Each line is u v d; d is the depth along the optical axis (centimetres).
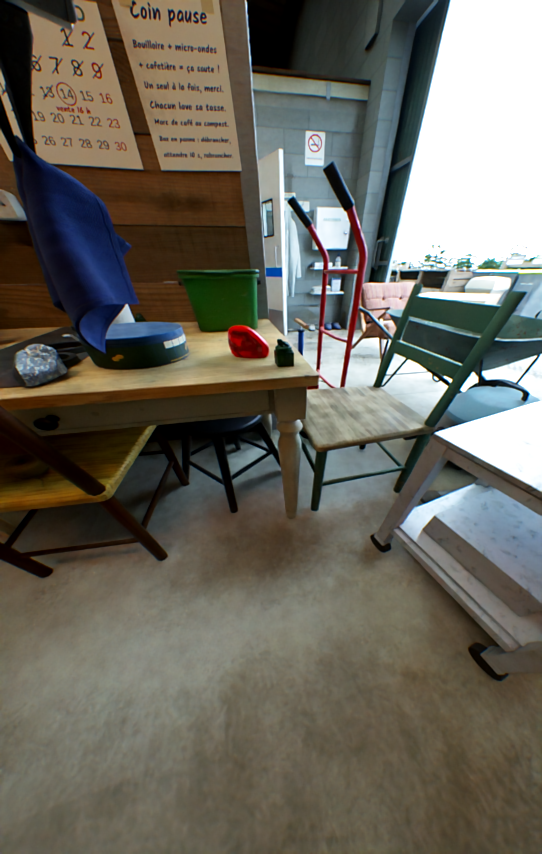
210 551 83.6
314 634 64.4
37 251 31.1
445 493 100.4
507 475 37.4
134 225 76.0
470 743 49.4
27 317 86.8
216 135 66.0
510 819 42.6
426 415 159.9
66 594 72.8
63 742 49.9
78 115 60.0
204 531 90.0
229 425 79.9
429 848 40.5
